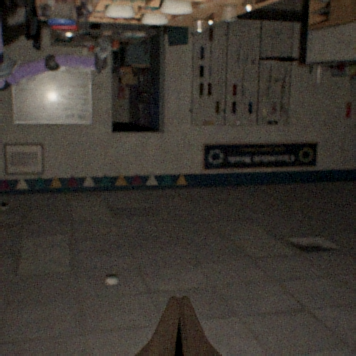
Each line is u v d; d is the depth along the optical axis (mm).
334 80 9122
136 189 8539
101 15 2397
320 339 3581
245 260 5174
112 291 4348
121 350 3388
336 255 5369
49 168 8110
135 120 11992
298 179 9315
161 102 8516
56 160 8114
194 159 8717
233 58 8554
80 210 7106
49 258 5152
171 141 8549
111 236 5904
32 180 8076
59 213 6902
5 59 2067
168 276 4697
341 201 7909
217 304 4124
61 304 4075
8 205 7304
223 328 3718
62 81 7895
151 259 5153
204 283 4554
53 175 8147
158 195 8121
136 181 8493
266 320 3858
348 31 5535
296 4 7410
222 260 5153
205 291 4380
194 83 8461
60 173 8170
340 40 5693
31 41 7679
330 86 9124
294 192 8515
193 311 147
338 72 6305
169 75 8326
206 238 5890
